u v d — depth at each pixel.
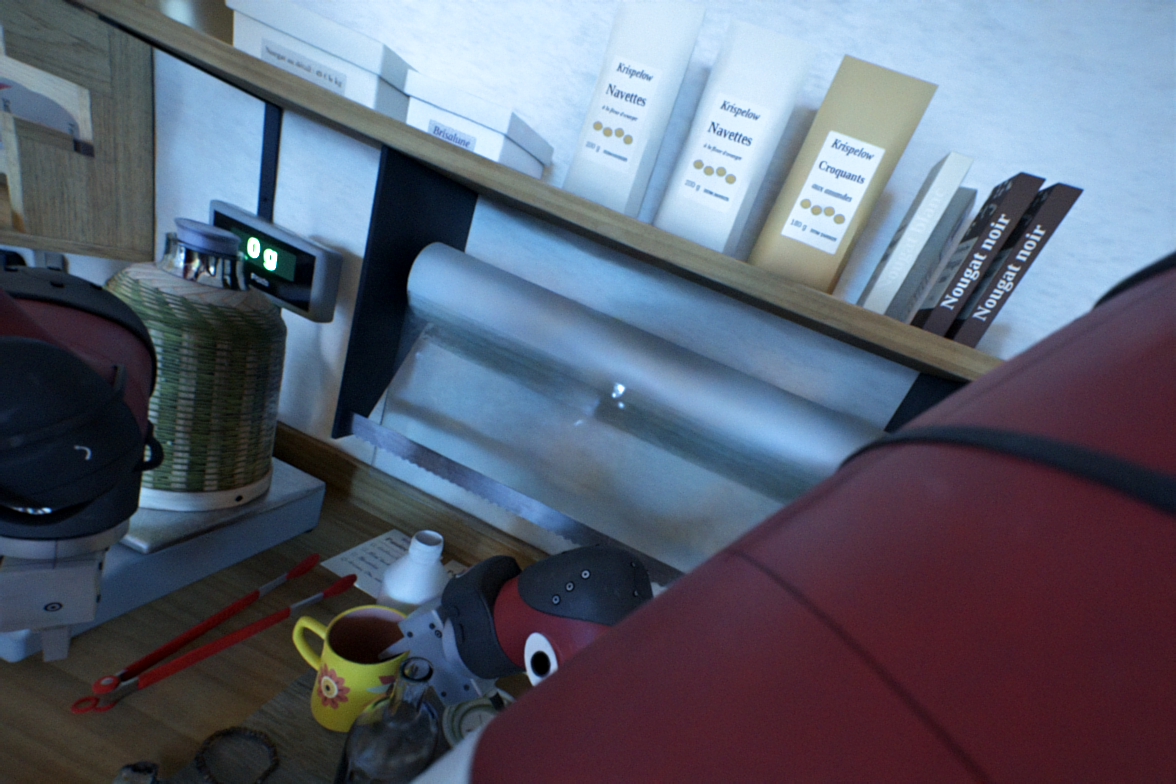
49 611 0.393
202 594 0.633
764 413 0.561
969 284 0.488
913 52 0.562
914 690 0.067
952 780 0.061
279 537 0.726
